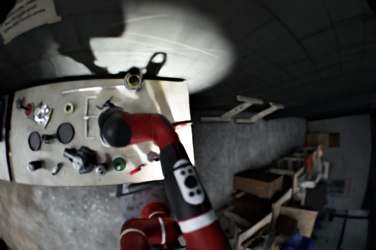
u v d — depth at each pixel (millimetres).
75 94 502
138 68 607
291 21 271
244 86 987
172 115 746
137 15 279
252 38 417
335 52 326
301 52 439
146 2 237
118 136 301
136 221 463
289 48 435
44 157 391
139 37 384
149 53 497
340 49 283
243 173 1983
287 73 698
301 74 678
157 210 760
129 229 373
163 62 589
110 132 290
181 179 285
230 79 850
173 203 271
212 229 232
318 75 634
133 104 650
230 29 378
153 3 246
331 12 131
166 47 474
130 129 319
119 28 312
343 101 1028
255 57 560
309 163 1930
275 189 1457
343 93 882
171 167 303
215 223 246
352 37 157
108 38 342
